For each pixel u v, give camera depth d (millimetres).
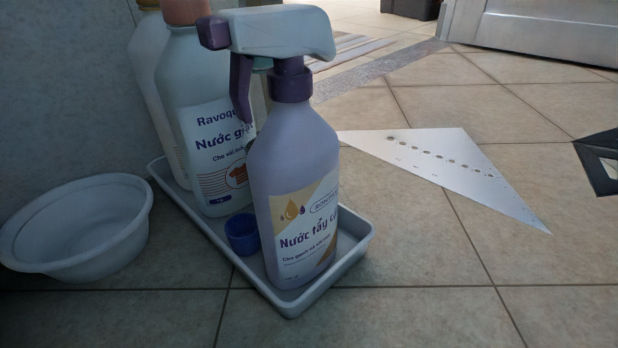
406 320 311
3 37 326
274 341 298
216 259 377
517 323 306
